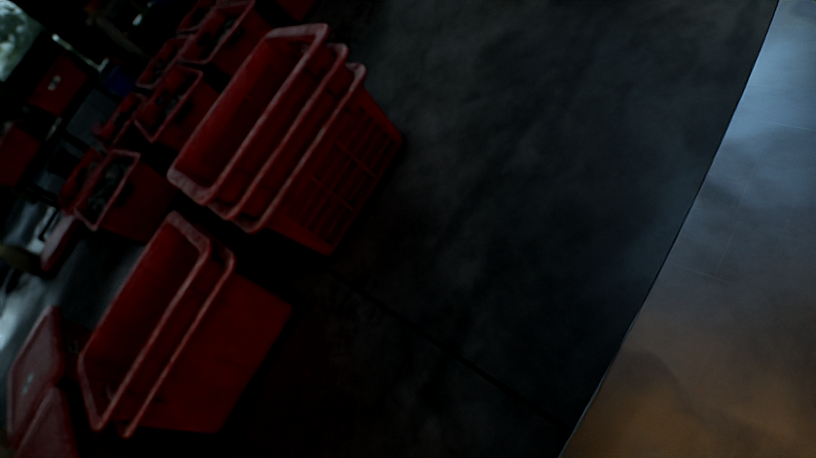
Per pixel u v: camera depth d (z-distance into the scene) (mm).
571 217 1118
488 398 1024
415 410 1115
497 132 1399
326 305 1476
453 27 1813
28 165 4038
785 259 126
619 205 1059
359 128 1473
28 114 7226
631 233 1012
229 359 1416
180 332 1281
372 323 1327
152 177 2518
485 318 1124
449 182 1417
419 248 1359
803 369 111
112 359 1513
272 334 1502
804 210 128
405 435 1099
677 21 1200
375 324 1319
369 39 2182
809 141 136
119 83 4398
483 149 1399
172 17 5950
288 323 1543
